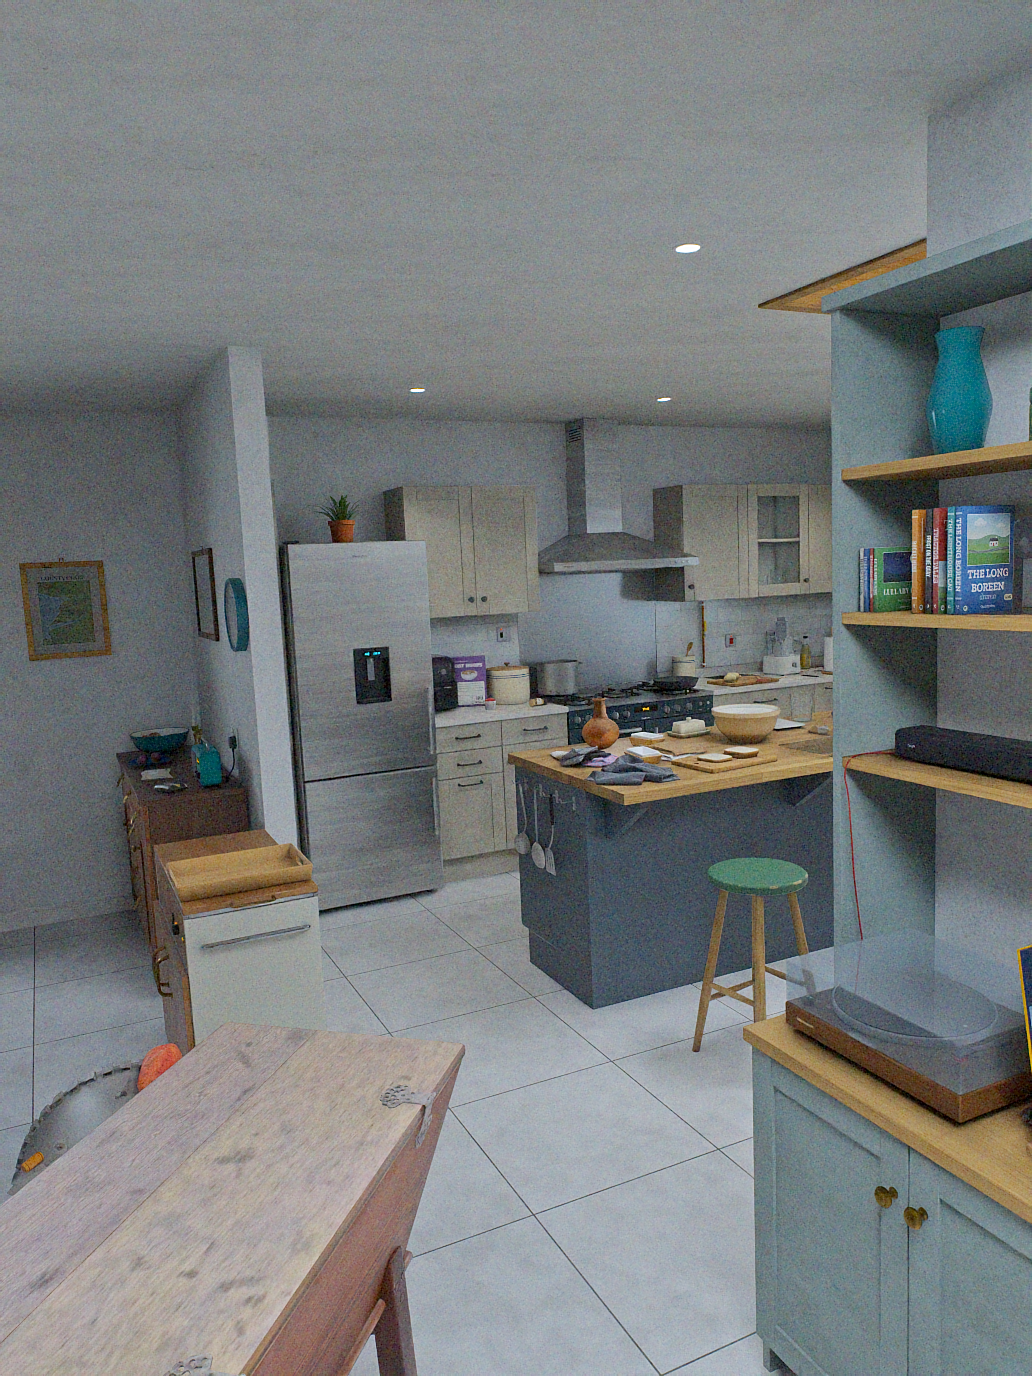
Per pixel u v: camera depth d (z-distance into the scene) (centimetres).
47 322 325.4
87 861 514.1
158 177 213.2
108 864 518.7
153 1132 162.0
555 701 595.6
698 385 496.8
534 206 240.2
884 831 208.1
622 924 384.1
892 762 193.1
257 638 383.4
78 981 431.7
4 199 221.4
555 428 606.7
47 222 236.5
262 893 292.5
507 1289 236.0
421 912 499.9
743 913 409.6
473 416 565.0
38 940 484.2
